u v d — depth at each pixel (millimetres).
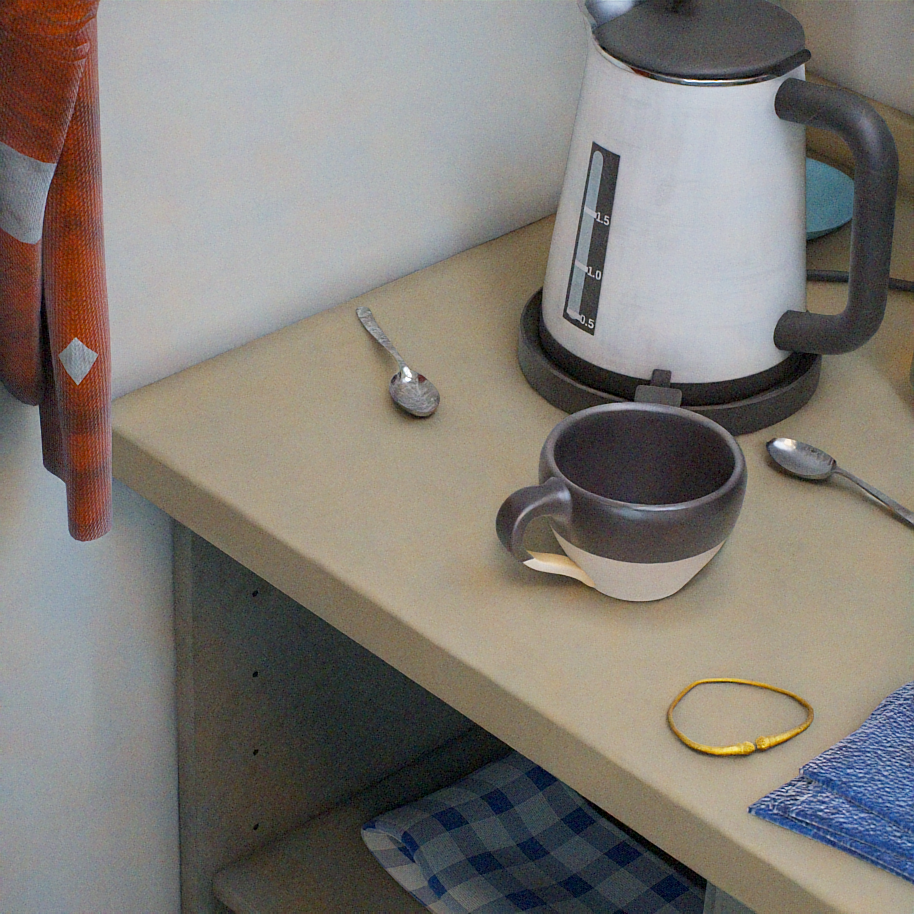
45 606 1623
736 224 1516
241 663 1741
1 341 1395
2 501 1560
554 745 1355
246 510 1491
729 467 1427
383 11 1608
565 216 1565
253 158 1584
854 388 1622
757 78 1481
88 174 1312
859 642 1408
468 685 1391
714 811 1291
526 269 1730
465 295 1699
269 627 1745
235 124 1562
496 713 1382
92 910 1776
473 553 1463
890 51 1822
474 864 1803
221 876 1812
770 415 1574
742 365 1560
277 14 1549
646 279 1531
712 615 1424
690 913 1785
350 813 1871
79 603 1642
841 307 1704
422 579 1441
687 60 1477
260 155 1587
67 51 1252
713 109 1482
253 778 1801
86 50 1254
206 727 1744
